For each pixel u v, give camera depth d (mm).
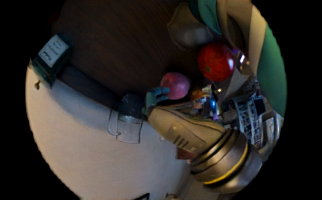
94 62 175
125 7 72
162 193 354
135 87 282
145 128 505
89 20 73
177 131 67
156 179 401
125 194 151
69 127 144
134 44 141
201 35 110
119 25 102
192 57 160
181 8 74
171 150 756
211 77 117
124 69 204
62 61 91
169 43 137
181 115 76
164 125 77
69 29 65
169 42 135
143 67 198
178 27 106
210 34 103
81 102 215
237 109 1853
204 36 110
